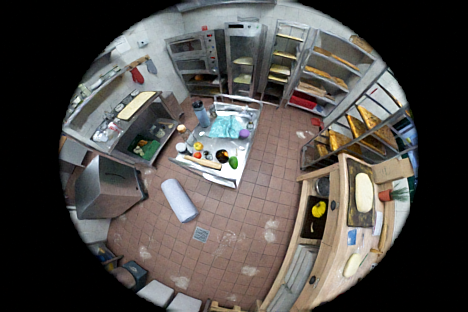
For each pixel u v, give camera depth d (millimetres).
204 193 1378
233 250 1067
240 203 1335
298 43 1069
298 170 1545
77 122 465
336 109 1606
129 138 1302
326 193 1165
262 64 1685
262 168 1551
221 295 733
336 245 416
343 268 314
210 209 1290
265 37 1064
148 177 1432
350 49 723
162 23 663
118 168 998
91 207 533
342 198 559
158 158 1579
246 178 1482
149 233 1071
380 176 513
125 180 1020
